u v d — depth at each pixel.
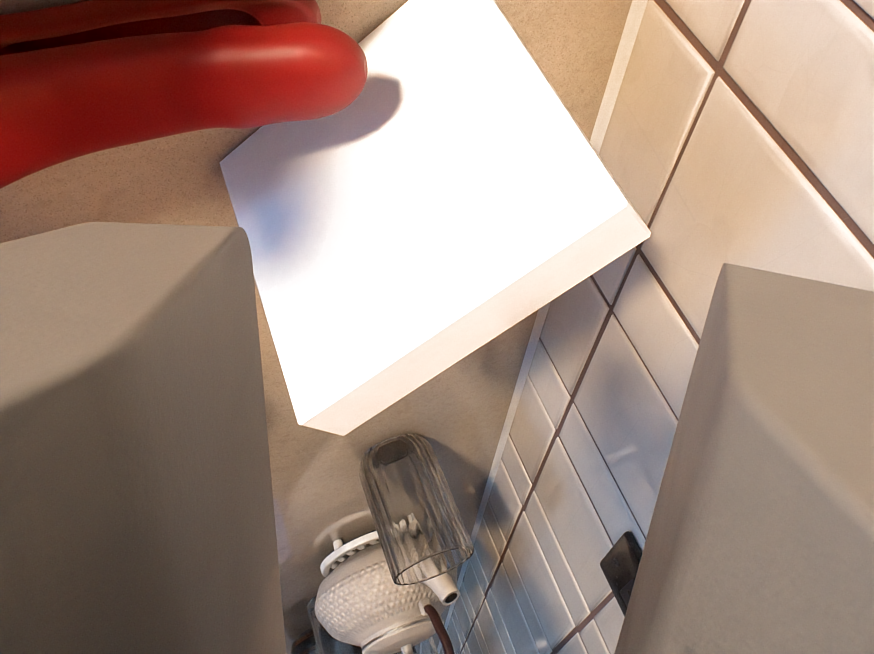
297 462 0.588
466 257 0.238
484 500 0.834
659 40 0.325
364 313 0.253
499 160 0.242
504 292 0.231
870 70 0.230
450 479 0.745
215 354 0.051
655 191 0.358
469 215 0.242
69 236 0.052
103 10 0.237
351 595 0.723
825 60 0.245
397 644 0.740
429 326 0.237
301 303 0.269
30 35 0.233
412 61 0.276
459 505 0.823
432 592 0.739
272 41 0.225
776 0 0.258
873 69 0.229
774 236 0.290
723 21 0.285
